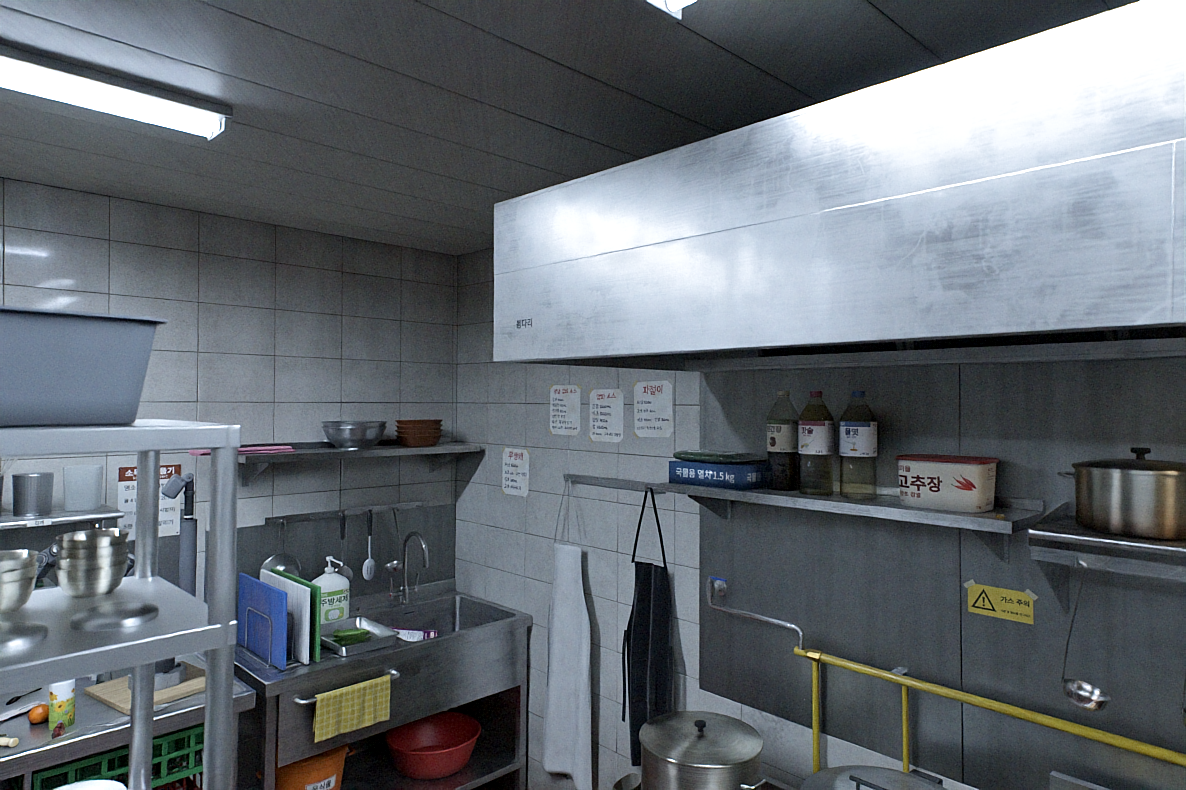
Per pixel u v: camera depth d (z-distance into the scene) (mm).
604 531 3138
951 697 2101
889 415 2275
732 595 2674
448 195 2785
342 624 3224
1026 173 1159
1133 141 1066
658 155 1691
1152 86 1053
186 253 3040
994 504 2048
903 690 2199
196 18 1524
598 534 3163
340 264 3489
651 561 2949
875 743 2298
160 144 2273
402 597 3633
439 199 2842
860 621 2334
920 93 1276
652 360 2587
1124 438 1862
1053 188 1133
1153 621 1819
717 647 2718
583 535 3228
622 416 3070
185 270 3037
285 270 3313
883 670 2248
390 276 3667
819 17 1494
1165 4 1045
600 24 1522
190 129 1990
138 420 1384
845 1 1436
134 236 2915
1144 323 1053
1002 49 1187
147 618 1157
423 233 3420
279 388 3291
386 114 2007
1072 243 1115
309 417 3384
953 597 2139
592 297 1838
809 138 1422
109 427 1047
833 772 2019
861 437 2167
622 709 2989
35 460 2701
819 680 2431
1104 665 1887
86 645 1050
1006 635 2043
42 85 1729
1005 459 2048
